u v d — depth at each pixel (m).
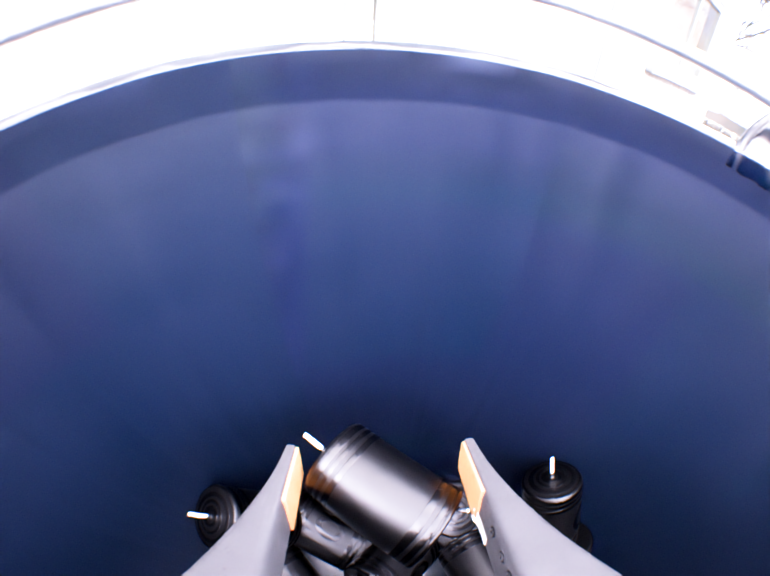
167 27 0.459
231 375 0.126
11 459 0.059
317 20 0.589
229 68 0.071
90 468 0.086
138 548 0.104
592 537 0.142
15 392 0.062
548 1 0.065
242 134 0.084
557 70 0.082
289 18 0.562
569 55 0.900
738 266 0.082
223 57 0.069
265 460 0.164
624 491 0.138
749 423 0.084
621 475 0.139
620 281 0.111
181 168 0.081
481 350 0.148
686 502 0.106
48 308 0.068
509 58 0.083
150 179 0.077
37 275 0.063
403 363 0.154
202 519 0.125
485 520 0.084
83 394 0.082
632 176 0.092
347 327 0.136
